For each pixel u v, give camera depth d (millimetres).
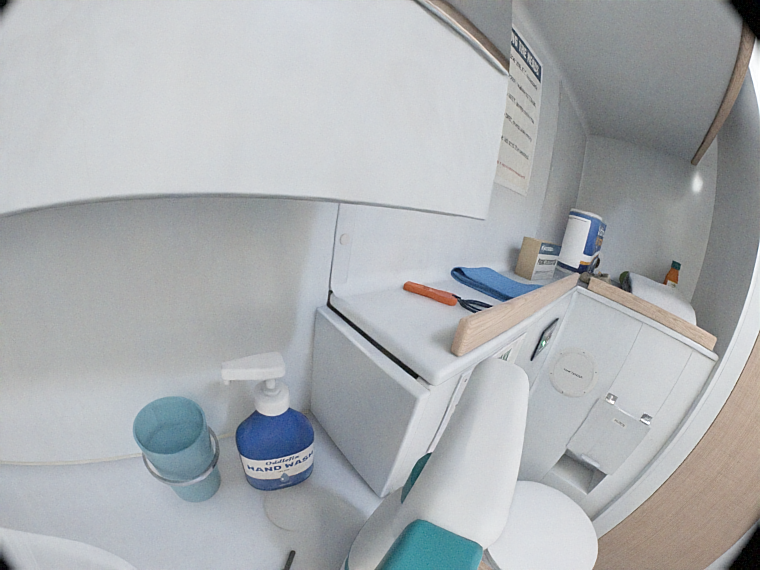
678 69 181
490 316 221
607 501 435
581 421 553
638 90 353
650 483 326
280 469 214
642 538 271
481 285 384
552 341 598
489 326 227
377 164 78
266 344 275
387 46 63
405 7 59
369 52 61
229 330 243
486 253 500
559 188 692
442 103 84
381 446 227
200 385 239
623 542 320
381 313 270
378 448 231
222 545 153
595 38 280
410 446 231
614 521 377
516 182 482
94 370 160
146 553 108
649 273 689
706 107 195
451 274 421
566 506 476
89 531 89
